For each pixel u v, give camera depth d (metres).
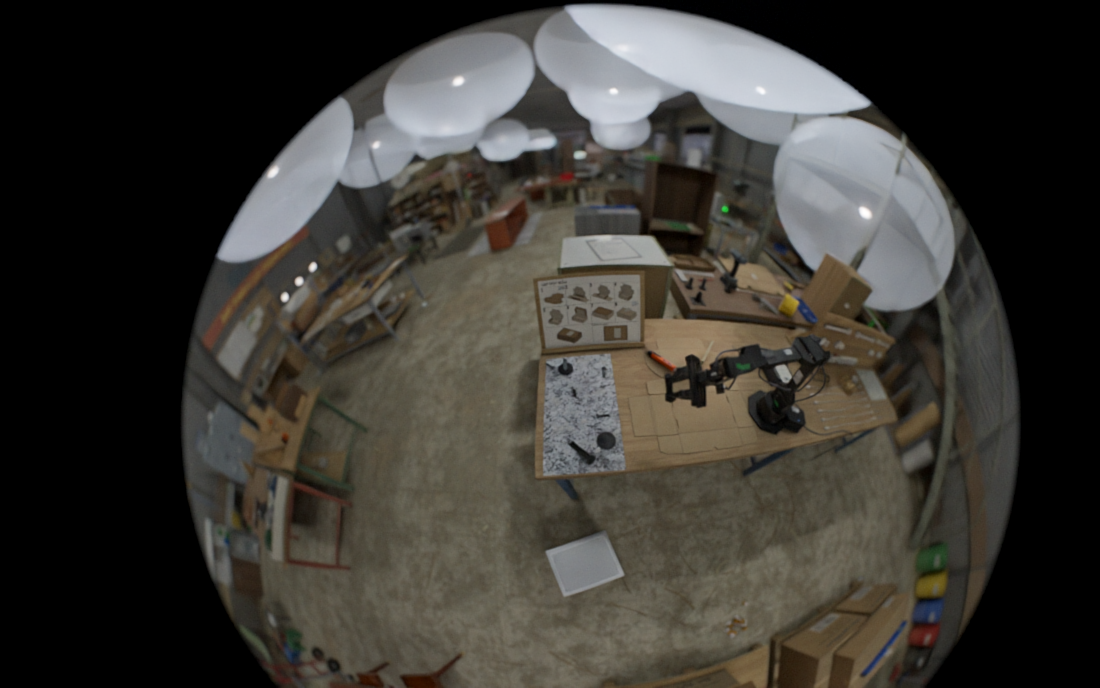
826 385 0.968
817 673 0.412
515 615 1.134
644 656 1.004
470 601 1.151
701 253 2.890
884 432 1.639
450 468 1.581
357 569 1.100
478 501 1.478
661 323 1.121
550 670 0.950
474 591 1.188
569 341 1.008
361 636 0.770
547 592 1.220
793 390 0.688
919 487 1.150
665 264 1.033
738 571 1.233
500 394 1.870
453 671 0.846
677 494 1.501
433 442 1.676
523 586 1.231
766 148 2.071
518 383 1.915
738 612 1.093
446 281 2.918
